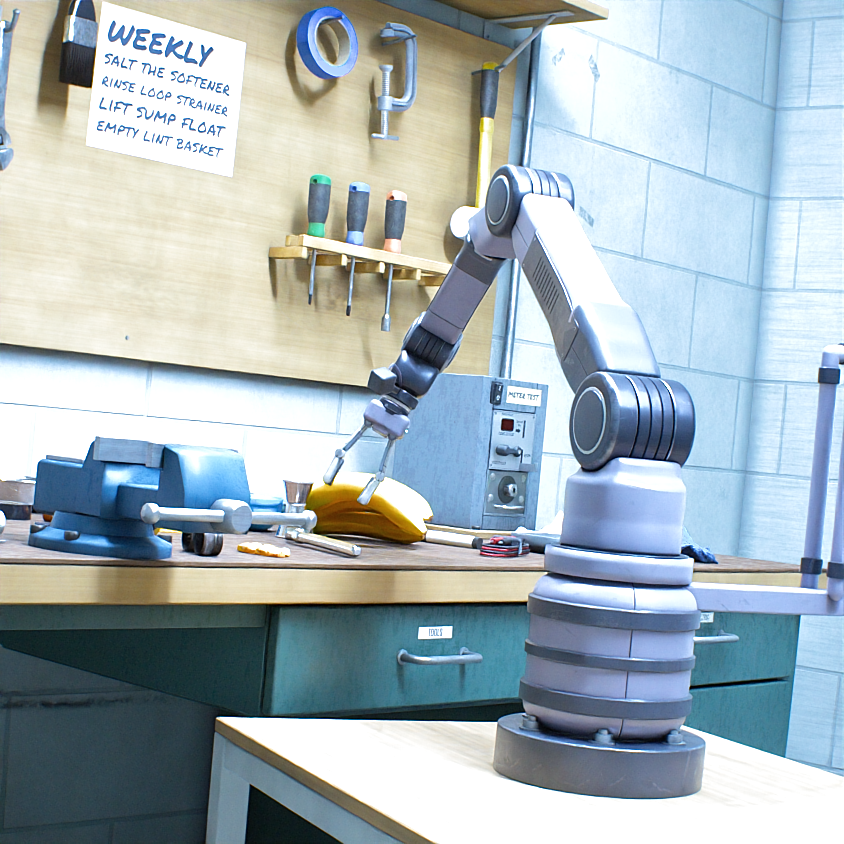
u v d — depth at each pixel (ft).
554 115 10.700
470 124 10.035
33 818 8.169
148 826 8.700
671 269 11.729
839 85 12.246
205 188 8.617
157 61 8.332
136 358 8.378
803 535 12.236
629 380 5.425
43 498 5.911
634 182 11.356
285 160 8.998
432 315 6.857
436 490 9.023
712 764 5.901
